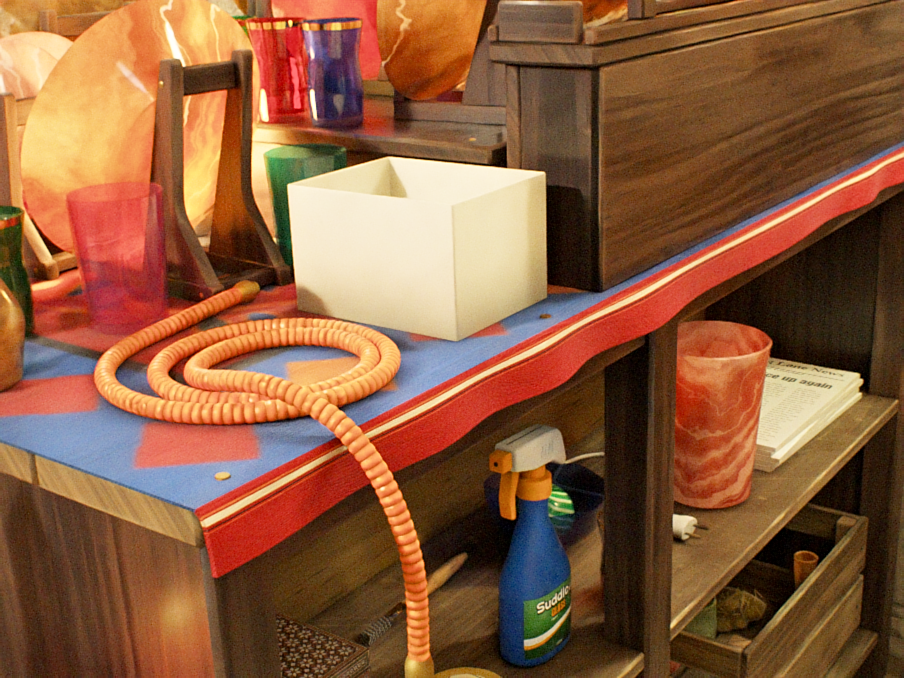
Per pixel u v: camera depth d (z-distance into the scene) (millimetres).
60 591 774
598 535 1375
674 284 1007
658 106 966
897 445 1742
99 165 926
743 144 1110
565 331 878
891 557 1813
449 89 1131
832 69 1259
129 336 846
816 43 1212
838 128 1302
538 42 903
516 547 1117
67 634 784
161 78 910
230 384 717
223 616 675
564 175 932
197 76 931
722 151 1076
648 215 983
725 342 1466
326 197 880
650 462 1090
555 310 907
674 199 1016
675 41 971
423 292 852
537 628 1122
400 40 1013
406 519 693
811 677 1672
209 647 678
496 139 986
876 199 1503
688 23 984
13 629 826
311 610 1233
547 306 917
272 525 652
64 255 1056
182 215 949
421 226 836
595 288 944
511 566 1117
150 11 926
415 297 857
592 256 938
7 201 1033
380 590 1279
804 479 1490
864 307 1735
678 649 1514
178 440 701
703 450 1394
